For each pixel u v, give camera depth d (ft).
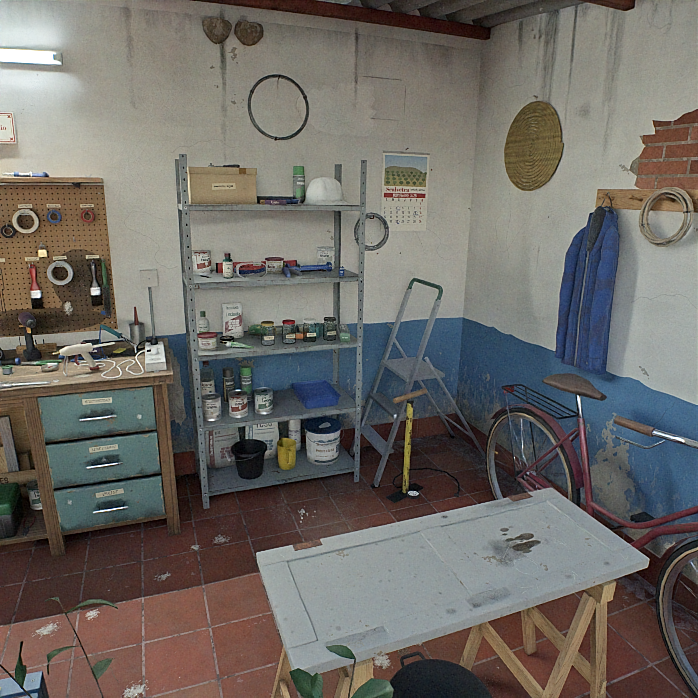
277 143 9.203
